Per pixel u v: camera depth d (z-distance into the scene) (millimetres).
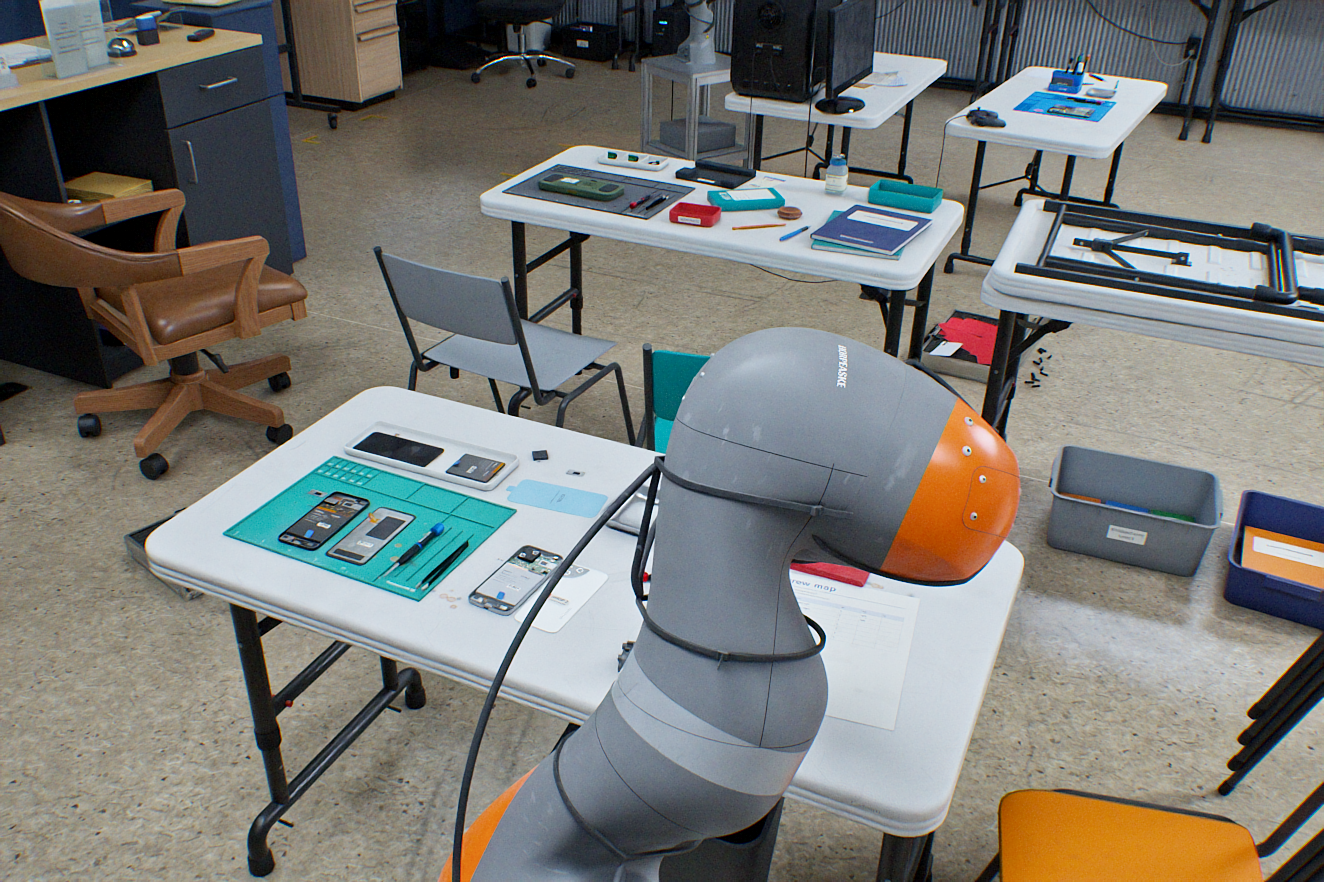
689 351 4072
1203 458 3496
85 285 2963
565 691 1481
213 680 2569
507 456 1964
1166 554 2954
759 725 724
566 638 1570
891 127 6713
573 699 1473
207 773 2333
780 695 729
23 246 2921
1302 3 6546
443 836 2207
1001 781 2355
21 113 3329
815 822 2254
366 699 2526
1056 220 2924
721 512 710
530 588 1653
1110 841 1649
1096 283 2590
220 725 2450
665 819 743
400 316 2814
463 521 1804
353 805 2269
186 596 2801
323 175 5727
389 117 6691
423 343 4086
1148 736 2474
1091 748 2441
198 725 2449
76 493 3211
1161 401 3812
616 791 750
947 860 2181
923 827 1338
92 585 2856
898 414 695
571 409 3687
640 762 738
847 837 2224
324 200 5400
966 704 1474
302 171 5776
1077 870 1607
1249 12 6360
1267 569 2940
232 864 2142
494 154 6093
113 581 2871
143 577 2887
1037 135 4282
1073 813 1689
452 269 4691
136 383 3783
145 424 3551
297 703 2511
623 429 3581
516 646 758
